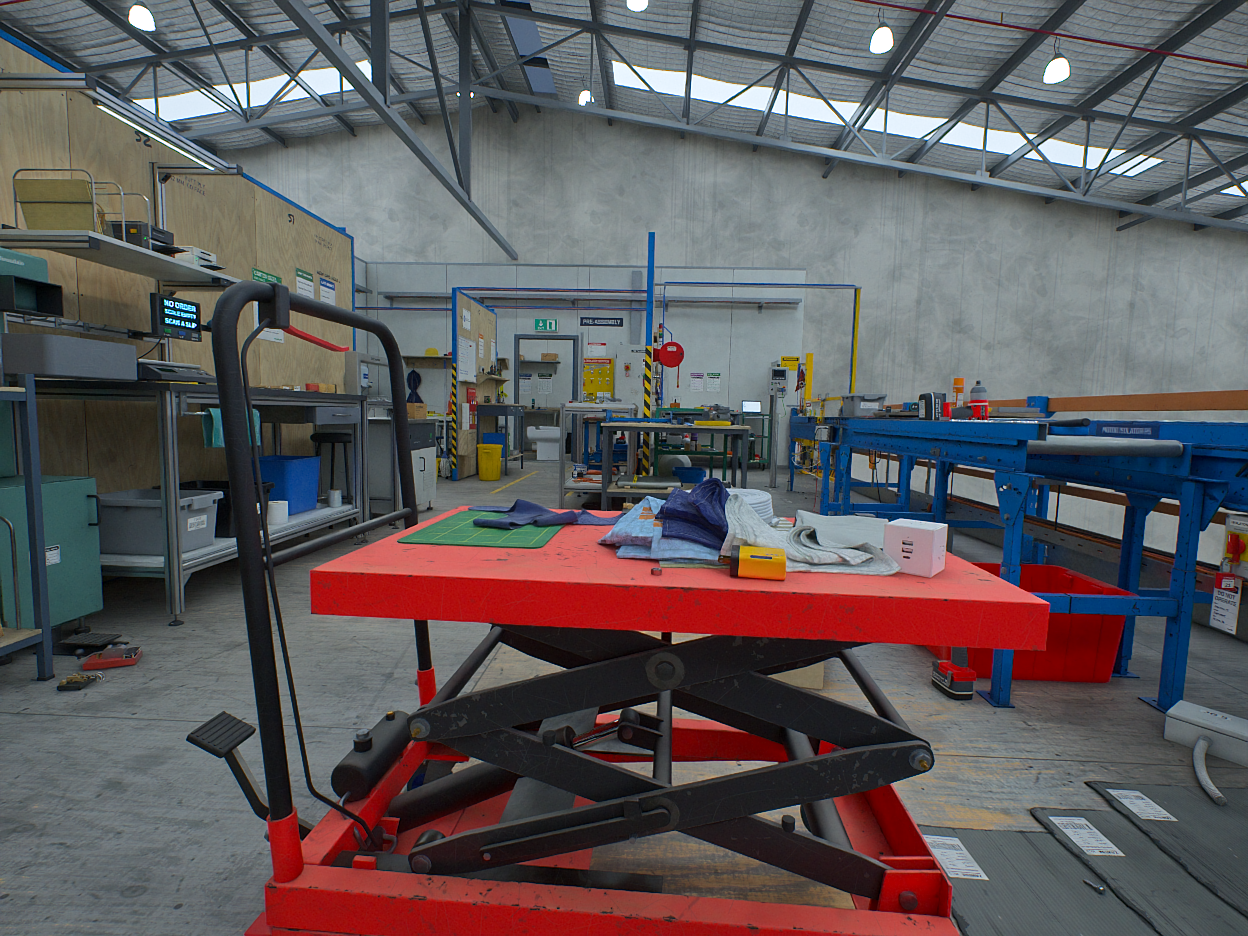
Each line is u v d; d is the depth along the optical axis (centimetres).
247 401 78.5
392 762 103.7
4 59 229.6
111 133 275.1
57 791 129.9
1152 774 146.2
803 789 79.0
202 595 264.9
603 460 421.8
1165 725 162.7
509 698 80.9
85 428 266.5
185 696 173.4
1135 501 201.8
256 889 104.9
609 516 117.9
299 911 79.8
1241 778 145.4
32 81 209.5
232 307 75.7
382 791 102.0
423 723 81.8
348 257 488.3
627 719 98.8
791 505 579.9
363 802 96.9
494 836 82.9
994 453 190.0
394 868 86.3
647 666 78.9
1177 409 267.8
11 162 233.1
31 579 177.9
